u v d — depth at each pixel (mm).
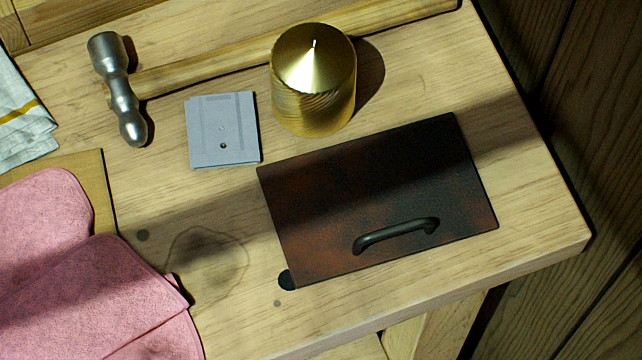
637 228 977
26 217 1002
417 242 1006
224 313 989
